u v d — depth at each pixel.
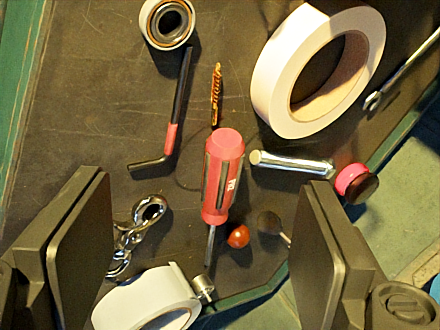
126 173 0.276
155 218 0.318
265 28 0.253
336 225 0.084
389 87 0.395
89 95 0.215
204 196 0.322
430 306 0.068
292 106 0.326
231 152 0.281
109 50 0.203
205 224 0.394
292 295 0.711
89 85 0.211
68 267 0.079
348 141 0.446
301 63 0.259
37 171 0.232
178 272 0.400
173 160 0.295
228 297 0.599
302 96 0.331
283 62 0.252
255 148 0.347
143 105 0.242
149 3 0.193
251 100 0.295
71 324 0.083
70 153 0.236
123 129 0.246
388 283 0.072
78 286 0.086
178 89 0.242
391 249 0.574
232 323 0.830
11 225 0.250
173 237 0.376
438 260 0.528
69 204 0.084
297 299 0.102
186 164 0.307
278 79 0.258
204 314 0.555
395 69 0.389
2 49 0.228
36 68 0.193
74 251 0.082
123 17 0.195
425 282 0.541
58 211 0.081
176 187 0.322
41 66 0.189
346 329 0.071
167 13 0.207
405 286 0.071
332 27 0.251
